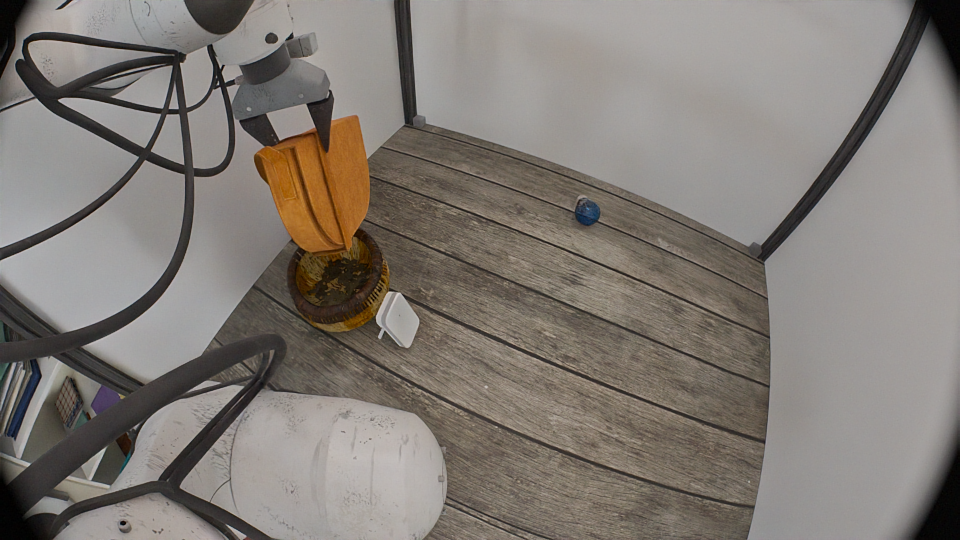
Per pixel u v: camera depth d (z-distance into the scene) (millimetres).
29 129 142
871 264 341
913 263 235
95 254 293
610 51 613
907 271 247
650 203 843
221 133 453
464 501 456
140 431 142
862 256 370
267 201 619
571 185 861
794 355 508
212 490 136
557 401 554
